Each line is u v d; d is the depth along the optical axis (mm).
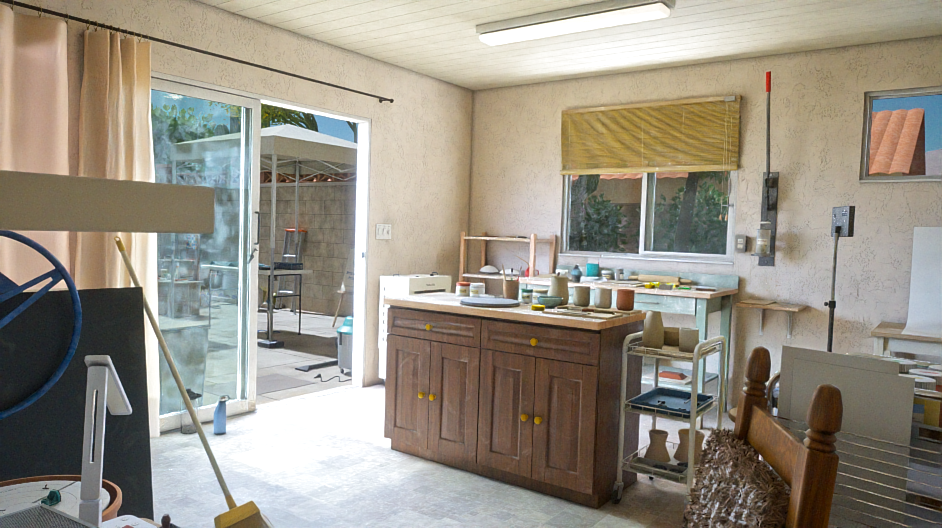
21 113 3189
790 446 1178
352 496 3077
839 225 3787
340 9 3972
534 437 3138
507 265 5960
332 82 4776
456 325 3403
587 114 5413
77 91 3413
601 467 3032
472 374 3340
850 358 1370
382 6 3894
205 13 3958
